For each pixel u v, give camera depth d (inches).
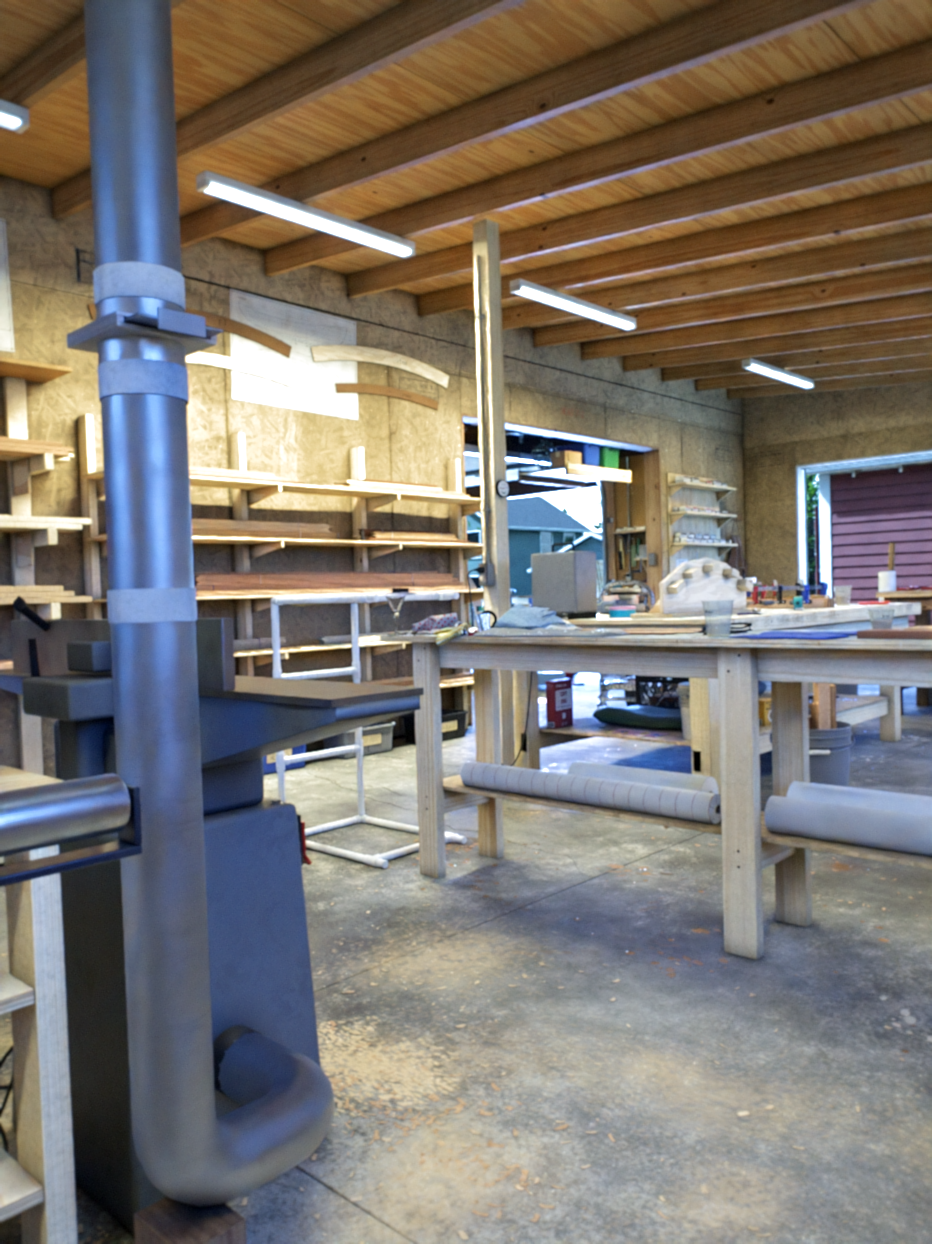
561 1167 60.16
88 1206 57.69
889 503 502.11
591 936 100.31
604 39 120.54
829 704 146.04
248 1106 50.23
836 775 144.20
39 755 176.30
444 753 219.70
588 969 91.58
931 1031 76.72
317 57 124.61
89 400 184.90
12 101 133.08
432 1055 75.39
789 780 101.60
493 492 174.22
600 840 138.81
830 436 357.98
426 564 251.91
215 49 125.89
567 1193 57.54
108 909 56.33
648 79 119.35
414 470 248.76
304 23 118.86
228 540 193.80
